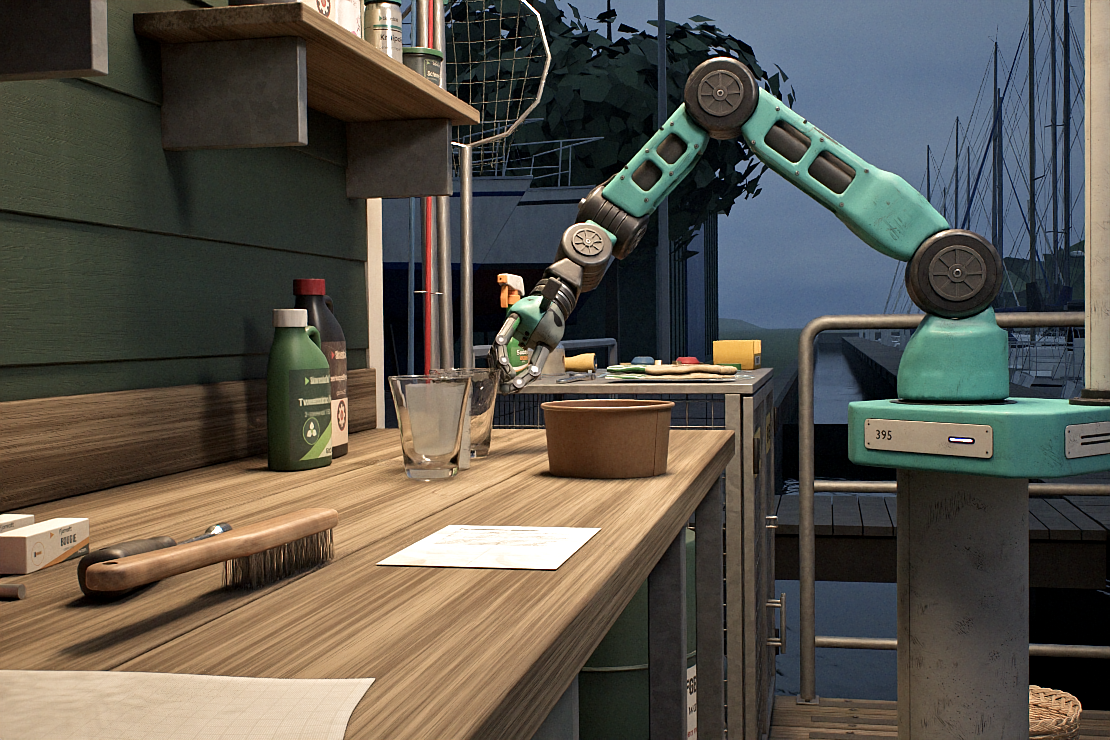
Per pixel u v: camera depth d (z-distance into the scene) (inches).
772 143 68.83
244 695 22.50
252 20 54.50
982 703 66.00
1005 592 66.08
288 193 71.57
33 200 48.38
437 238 96.98
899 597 69.17
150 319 56.78
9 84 47.23
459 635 26.87
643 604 85.11
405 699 22.25
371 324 84.12
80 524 36.95
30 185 48.23
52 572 34.53
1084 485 131.68
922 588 67.18
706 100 68.56
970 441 61.89
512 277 105.13
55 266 49.92
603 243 68.91
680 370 102.34
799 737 125.83
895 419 65.34
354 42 59.98
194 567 29.22
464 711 21.51
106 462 52.78
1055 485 132.19
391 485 53.12
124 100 55.02
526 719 24.30
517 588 31.68
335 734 20.26
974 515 65.75
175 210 58.98
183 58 57.66
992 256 65.70
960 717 66.20
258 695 22.49
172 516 44.85
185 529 41.84
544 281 67.80
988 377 65.77
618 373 106.64
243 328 65.80
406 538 39.51
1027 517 67.39
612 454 54.46
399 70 66.30
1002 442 60.64
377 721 21.02
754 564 99.54
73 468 50.46
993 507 65.77
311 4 61.33
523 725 24.06
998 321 132.51
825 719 131.22
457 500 48.39
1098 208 64.07
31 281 48.37
